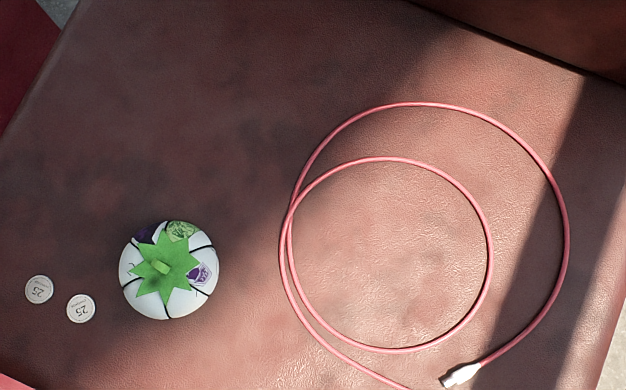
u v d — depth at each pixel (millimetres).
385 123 556
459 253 531
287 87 563
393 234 534
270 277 526
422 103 555
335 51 571
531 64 569
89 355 512
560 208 537
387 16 579
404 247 532
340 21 578
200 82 564
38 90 564
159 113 558
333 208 539
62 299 522
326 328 513
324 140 548
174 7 580
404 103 555
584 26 495
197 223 536
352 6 581
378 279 526
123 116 557
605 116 558
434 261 529
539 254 531
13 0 816
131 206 539
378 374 506
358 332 516
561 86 564
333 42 573
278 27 576
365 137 553
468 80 565
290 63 568
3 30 822
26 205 539
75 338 515
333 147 551
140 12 579
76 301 519
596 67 541
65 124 555
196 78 565
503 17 529
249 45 572
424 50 571
